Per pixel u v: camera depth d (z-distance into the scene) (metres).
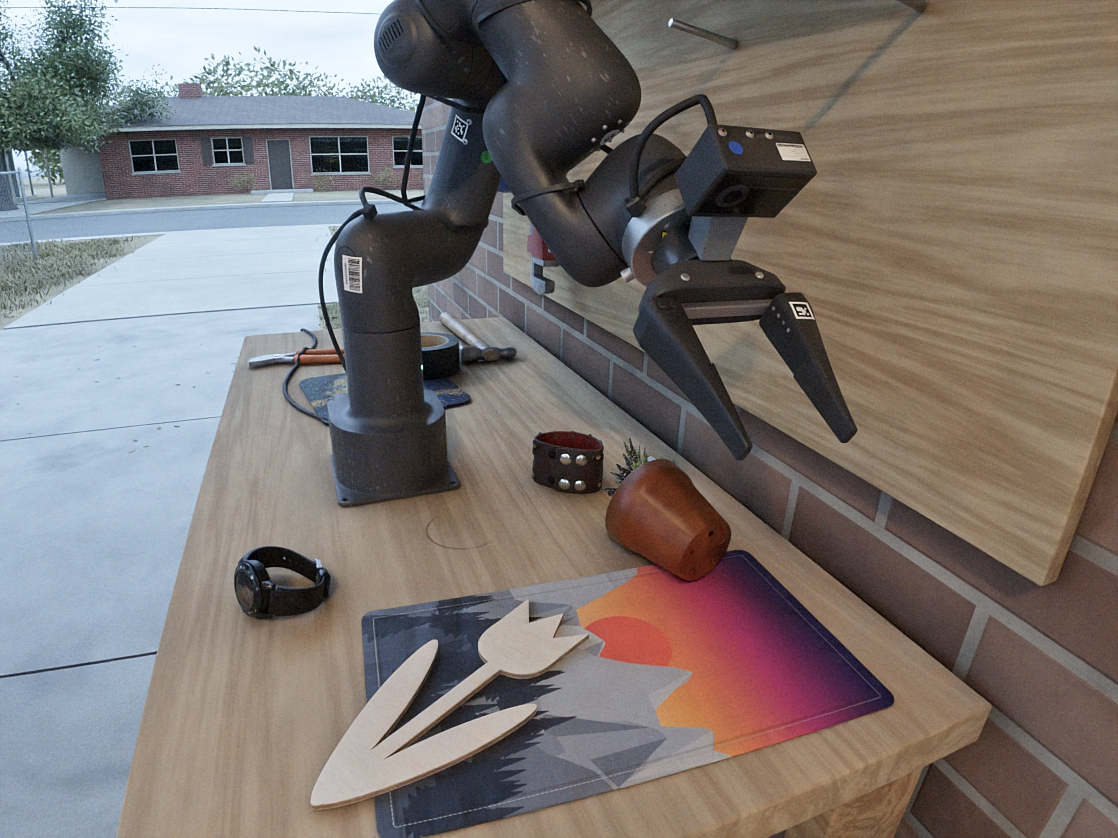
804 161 0.363
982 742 0.446
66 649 1.587
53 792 1.196
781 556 0.588
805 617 0.505
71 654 1.572
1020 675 0.415
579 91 0.448
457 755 0.374
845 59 0.473
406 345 0.647
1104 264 0.323
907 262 0.449
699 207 0.374
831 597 0.531
